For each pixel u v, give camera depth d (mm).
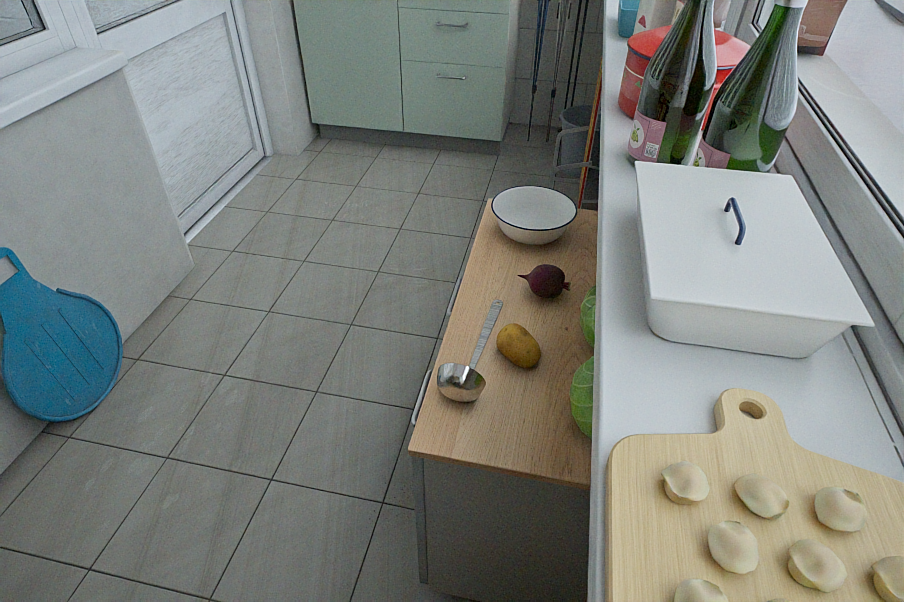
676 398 472
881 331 504
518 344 1016
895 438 443
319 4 2564
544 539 994
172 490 1448
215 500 1427
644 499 384
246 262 2195
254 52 2587
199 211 2396
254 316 1957
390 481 1473
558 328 1119
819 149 683
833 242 611
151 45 1990
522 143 3022
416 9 2489
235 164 2659
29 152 1431
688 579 332
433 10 2476
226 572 1290
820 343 482
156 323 1927
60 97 1462
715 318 482
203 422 1611
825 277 495
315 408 1652
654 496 386
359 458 1524
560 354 1064
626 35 1257
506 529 1000
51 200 1513
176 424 1605
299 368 1773
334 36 2642
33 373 1467
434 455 896
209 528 1370
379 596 1252
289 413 1637
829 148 658
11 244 1419
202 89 2332
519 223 1405
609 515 377
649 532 366
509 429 932
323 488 1454
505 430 930
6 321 1401
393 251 2257
